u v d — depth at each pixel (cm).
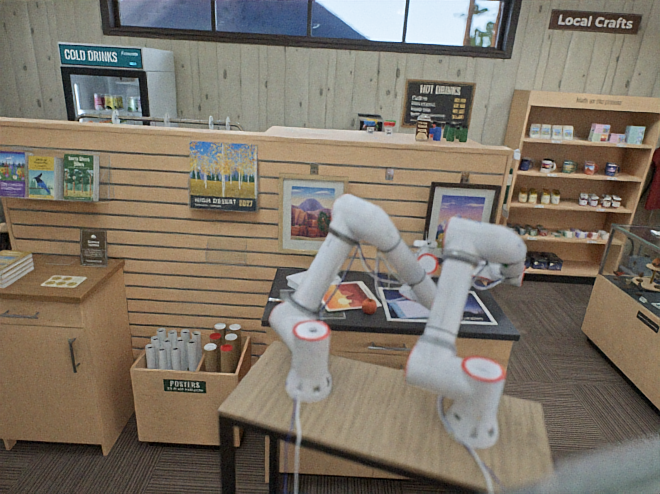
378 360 184.0
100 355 208.6
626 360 294.6
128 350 238.8
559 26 397.8
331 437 124.7
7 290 187.7
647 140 404.1
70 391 204.9
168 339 225.2
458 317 131.8
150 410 215.0
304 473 215.9
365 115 402.3
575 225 462.0
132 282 229.7
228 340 218.5
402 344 181.0
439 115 426.1
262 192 212.9
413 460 118.7
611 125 426.2
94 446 225.5
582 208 418.2
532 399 278.9
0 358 199.2
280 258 223.5
